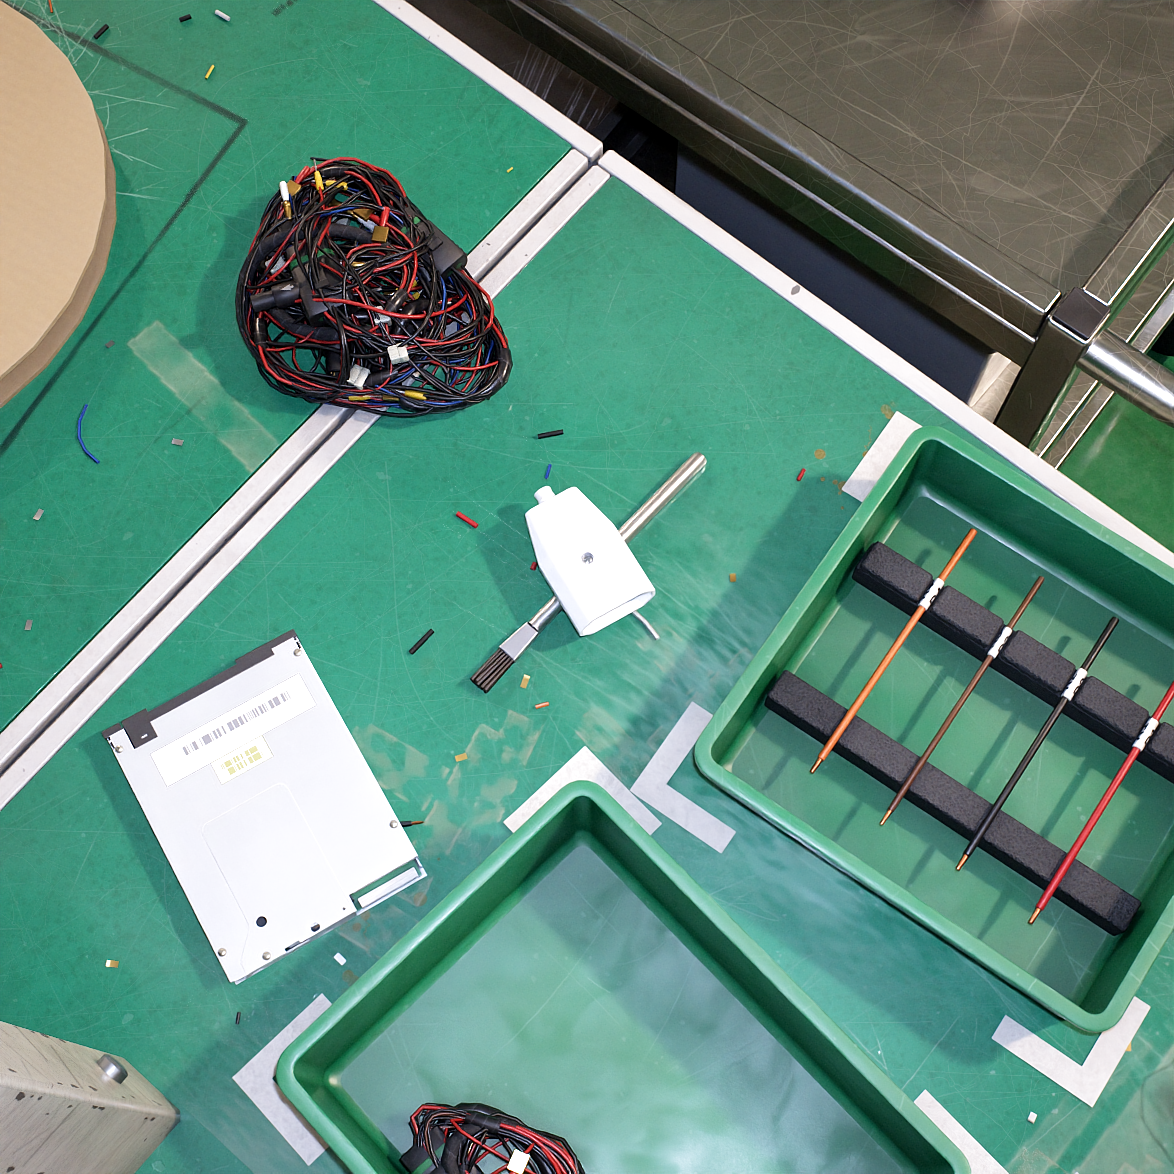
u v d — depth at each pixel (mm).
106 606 823
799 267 1167
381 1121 743
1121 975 729
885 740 780
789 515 839
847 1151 739
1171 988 765
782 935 773
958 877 777
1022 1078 753
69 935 773
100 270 879
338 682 811
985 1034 759
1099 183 899
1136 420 1732
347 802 780
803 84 919
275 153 905
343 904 765
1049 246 887
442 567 830
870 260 908
